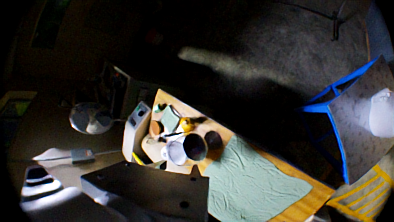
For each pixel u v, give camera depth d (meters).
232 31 1.397
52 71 1.188
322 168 0.815
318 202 0.249
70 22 1.062
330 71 0.791
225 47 1.458
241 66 1.355
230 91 1.433
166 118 0.648
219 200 0.471
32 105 0.493
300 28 0.926
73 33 1.258
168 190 0.083
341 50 0.664
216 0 1.507
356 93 0.206
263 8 1.138
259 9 1.170
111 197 0.050
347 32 0.547
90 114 0.636
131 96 1.141
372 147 0.138
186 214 0.057
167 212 0.056
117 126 1.223
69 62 1.482
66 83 1.414
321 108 0.355
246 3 1.255
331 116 0.287
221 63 1.492
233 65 1.408
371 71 0.141
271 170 0.379
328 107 0.287
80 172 0.512
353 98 0.216
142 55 2.555
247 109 1.324
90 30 1.550
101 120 0.676
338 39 0.659
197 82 1.686
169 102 0.658
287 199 0.328
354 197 0.418
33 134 0.350
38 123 0.464
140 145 0.785
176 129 0.629
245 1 1.258
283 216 0.321
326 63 0.809
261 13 1.164
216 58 1.529
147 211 0.054
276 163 0.373
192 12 1.767
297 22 0.932
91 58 1.895
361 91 0.189
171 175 0.114
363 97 0.184
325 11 0.665
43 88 0.837
